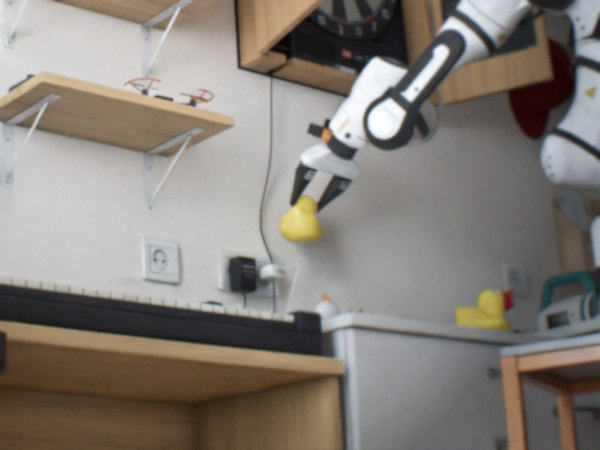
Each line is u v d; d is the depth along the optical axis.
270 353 1.985
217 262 2.526
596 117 2.129
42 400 2.153
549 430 2.314
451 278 2.901
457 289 2.902
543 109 3.231
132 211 2.452
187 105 2.330
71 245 2.350
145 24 2.598
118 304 1.877
